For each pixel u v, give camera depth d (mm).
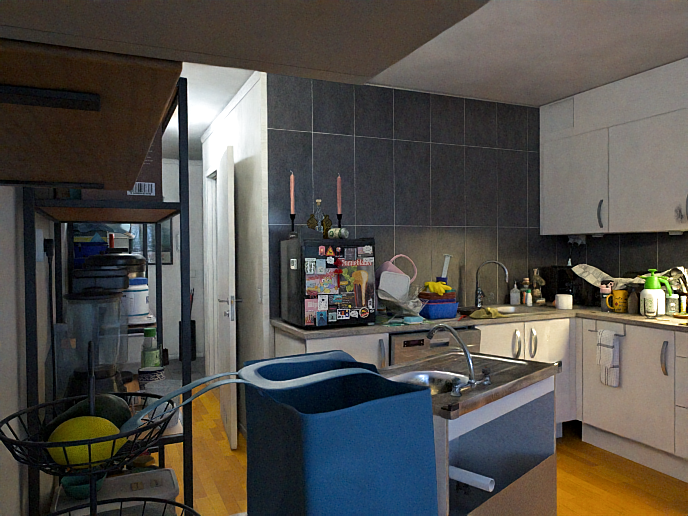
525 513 1925
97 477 1442
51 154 507
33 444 556
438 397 1661
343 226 3549
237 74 3401
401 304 3278
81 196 1332
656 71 3342
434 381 2043
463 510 2375
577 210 3917
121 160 544
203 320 6701
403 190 3738
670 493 2877
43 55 252
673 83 3244
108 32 235
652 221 3380
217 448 3589
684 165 3188
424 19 225
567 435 3776
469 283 3982
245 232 3720
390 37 243
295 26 230
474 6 213
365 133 3609
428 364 2161
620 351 3309
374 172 3641
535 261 4248
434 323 3121
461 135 3937
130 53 260
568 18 2613
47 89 302
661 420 3070
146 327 2105
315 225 3467
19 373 1249
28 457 574
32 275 1241
